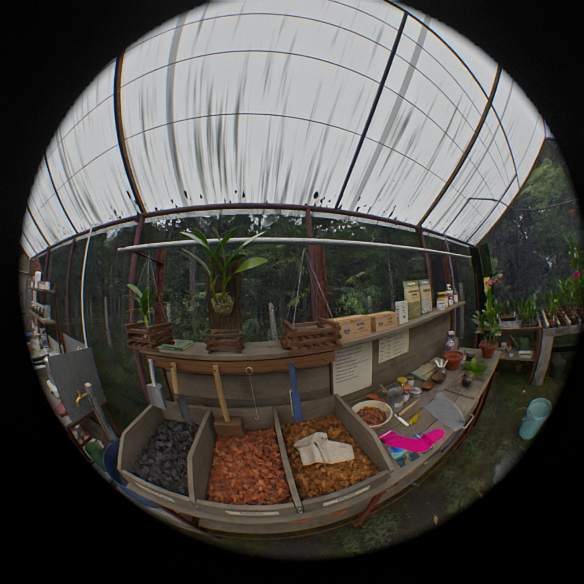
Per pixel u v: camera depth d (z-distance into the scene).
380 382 0.838
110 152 0.275
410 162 0.793
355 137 0.671
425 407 0.496
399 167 0.833
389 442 0.364
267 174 0.815
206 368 0.477
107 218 0.584
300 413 0.472
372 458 0.275
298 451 0.353
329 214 1.082
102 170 0.312
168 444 0.220
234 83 0.337
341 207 1.083
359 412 0.595
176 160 0.571
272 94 0.433
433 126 0.526
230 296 0.440
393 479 0.170
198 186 0.756
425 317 0.816
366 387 0.808
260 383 0.673
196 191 0.779
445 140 0.590
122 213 0.625
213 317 0.431
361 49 0.202
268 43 0.178
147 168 0.518
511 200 0.931
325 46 0.211
